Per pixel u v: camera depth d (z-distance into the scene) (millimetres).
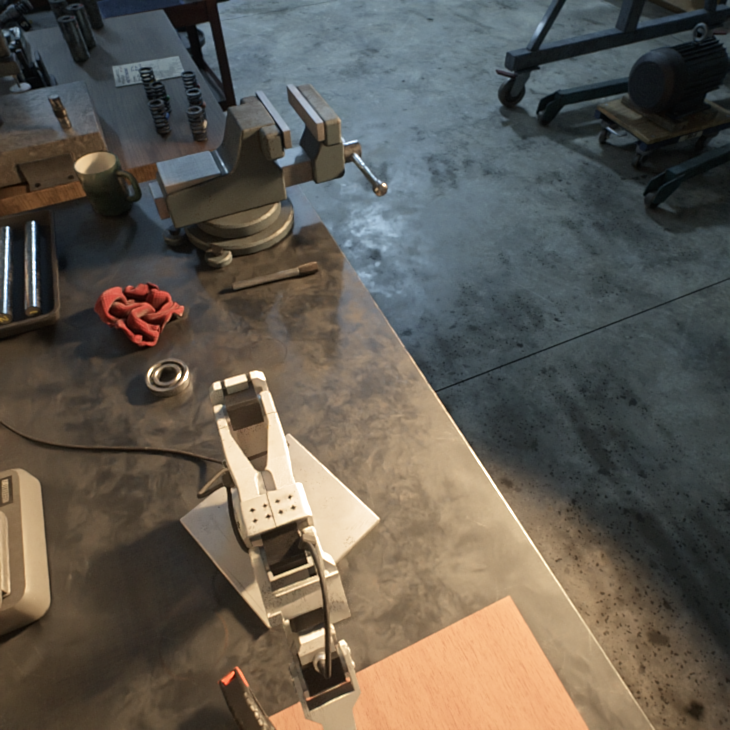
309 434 774
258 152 944
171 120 1331
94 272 992
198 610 629
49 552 673
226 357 863
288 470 454
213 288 962
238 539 440
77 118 1185
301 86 1005
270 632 614
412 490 718
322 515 689
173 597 638
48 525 695
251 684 582
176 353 870
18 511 656
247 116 934
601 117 2842
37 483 713
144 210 1106
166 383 813
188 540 681
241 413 489
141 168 1210
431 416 790
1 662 598
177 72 1488
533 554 664
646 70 2552
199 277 980
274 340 884
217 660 597
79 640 611
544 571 651
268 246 1022
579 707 565
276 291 955
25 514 657
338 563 660
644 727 554
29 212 1057
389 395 814
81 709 570
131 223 1080
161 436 775
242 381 510
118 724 561
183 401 812
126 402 812
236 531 445
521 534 680
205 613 627
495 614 619
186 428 782
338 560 657
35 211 1059
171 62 1528
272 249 1025
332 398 812
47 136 1140
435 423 782
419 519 694
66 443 770
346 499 702
